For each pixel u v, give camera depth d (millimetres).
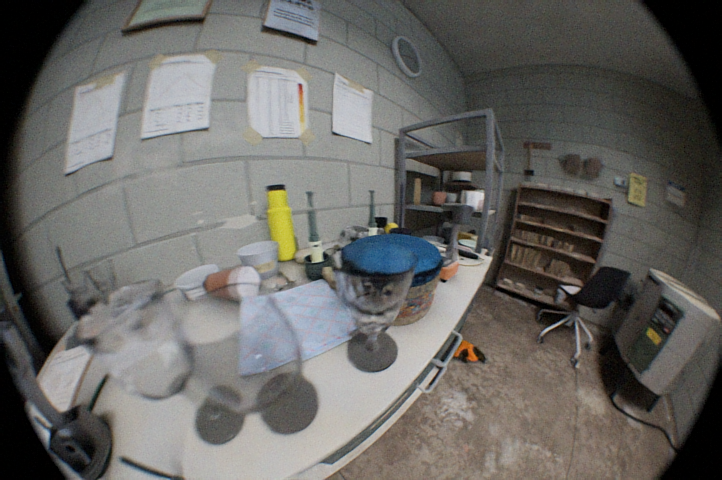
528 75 666
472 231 1544
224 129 312
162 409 55
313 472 264
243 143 364
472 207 342
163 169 231
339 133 552
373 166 719
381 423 246
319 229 627
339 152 585
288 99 393
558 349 672
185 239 323
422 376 314
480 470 247
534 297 1181
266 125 386
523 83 755
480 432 423
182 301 243
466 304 261
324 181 583
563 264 993
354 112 565
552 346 721
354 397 130
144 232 229
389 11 411
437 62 819
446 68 921
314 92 437
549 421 291
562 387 414
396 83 649
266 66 299
